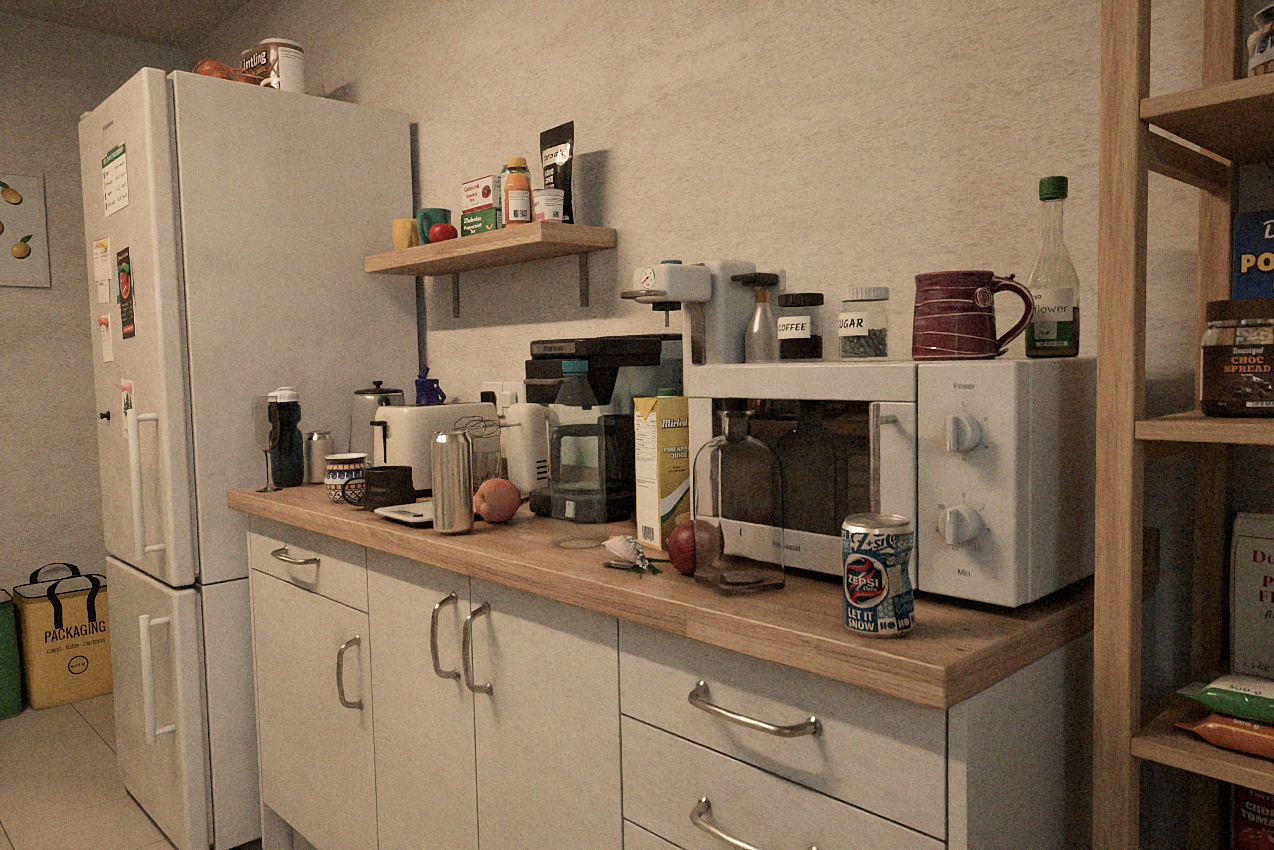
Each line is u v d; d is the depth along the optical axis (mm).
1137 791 912
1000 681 884
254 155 2162
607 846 1232
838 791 948
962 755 844
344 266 2324
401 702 1633
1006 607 995
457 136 2331
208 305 2102
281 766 2068
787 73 1575
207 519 2116
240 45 3324
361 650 1737
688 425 1338
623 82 1873
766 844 1025
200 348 2093
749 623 970
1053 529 993
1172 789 1200
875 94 1454
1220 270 1079
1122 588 886
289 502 1890
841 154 1506
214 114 2097
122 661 2433
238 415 2156
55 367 3445
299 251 2243
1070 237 1250
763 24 1606
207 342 2103
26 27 3349
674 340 1695
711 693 1073
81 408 3508
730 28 1660
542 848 1343
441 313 2439
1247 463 1116
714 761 1076
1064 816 1002
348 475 1844
